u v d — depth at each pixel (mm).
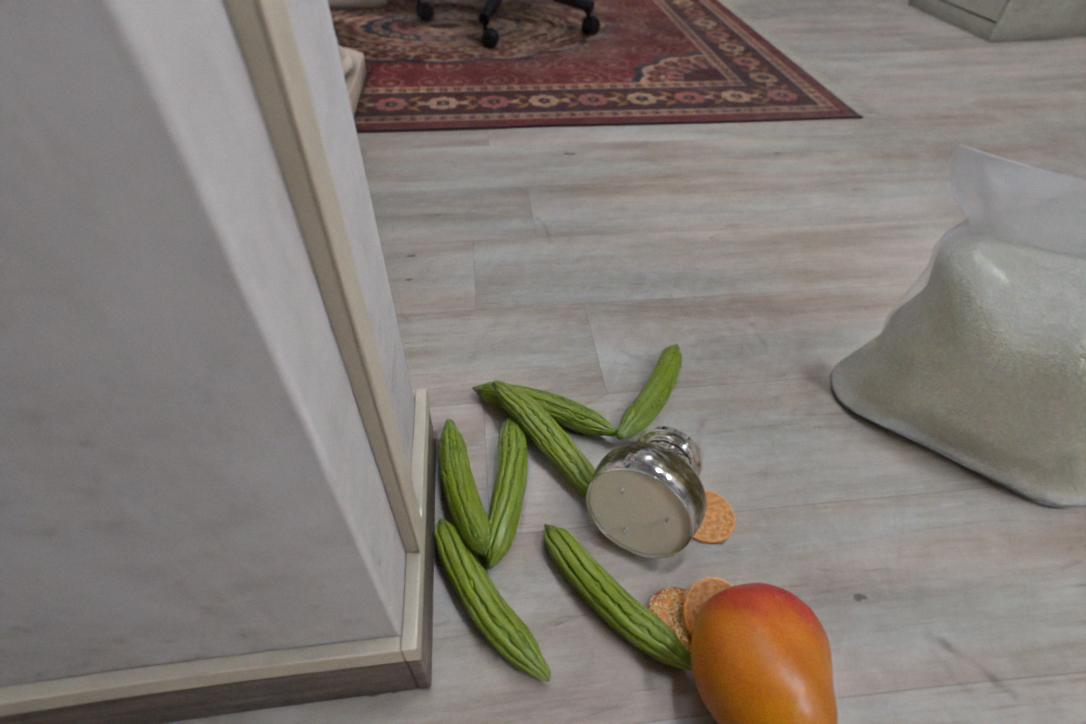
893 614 566
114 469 268
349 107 393
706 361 813
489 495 652
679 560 601
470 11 2029
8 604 342
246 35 209
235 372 234
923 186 1194
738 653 440
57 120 161
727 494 659
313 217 262
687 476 546
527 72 1608
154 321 212
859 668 531
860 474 683
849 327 872
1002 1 1830
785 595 485
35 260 189
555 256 987
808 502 654
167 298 205
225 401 245
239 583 359
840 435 724
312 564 353
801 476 679
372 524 375
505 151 1268
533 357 811
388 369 474
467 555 566
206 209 184
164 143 168
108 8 144
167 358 225
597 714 499
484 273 948
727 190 1165
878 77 1651
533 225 1055
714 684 445
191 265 197
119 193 177
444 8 2048
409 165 1212
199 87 180
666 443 619
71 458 259
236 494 293
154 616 376
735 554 607
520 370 793
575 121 1377
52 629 370
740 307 900
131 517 296
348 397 336
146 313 209
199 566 338
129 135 165
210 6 192
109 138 165
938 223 1091
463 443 671
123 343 217
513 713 499
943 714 507
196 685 437
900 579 592
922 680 525
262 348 227
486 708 501
